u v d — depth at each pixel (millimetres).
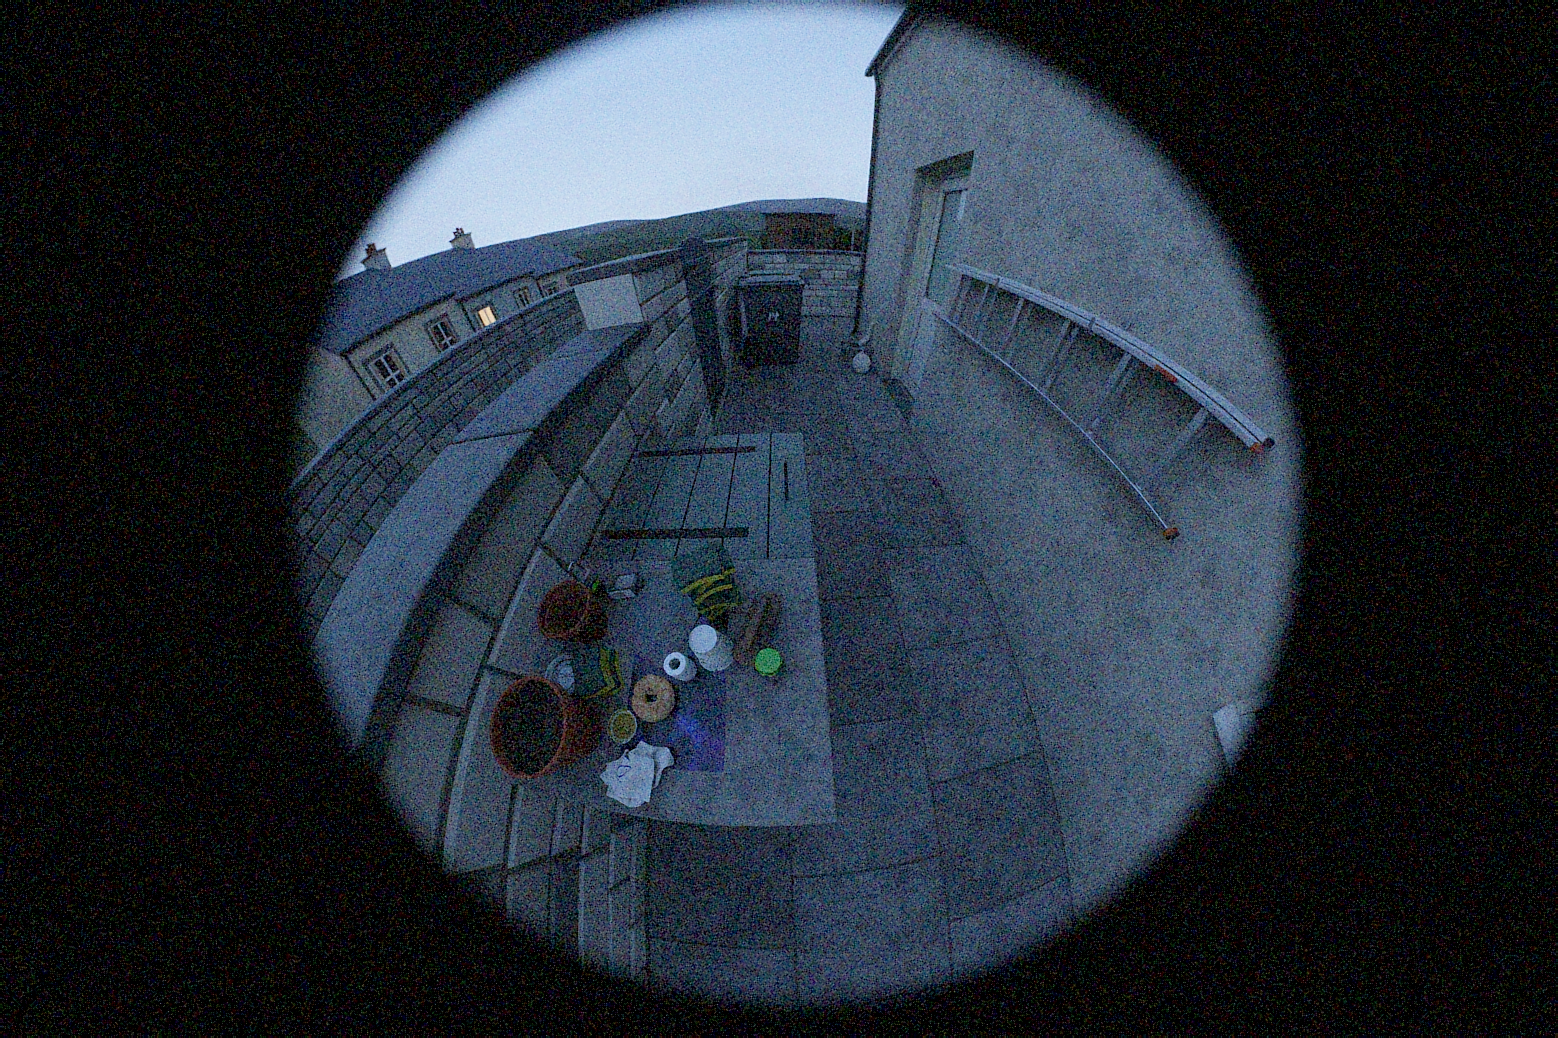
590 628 520
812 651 574
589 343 942
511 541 500
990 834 738
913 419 2462
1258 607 277
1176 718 430
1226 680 319
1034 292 915
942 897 597
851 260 4329
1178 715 427
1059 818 714
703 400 2065
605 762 408
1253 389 281
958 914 536
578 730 366
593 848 487
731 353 3157
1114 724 638
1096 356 763
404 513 377
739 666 551
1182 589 503
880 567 1614
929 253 2133
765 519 824
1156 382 560
